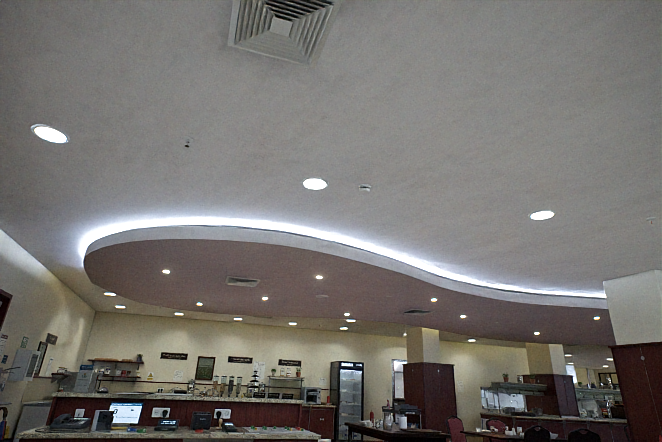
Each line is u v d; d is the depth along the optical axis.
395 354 12.055
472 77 2.223
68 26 2.028
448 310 7.190
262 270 5.274
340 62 2.160
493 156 2.937
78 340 9.011
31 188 3.762
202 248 4.529
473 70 2.176
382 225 4.228
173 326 10.505
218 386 10.334
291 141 2.866
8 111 2.694
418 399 9.607
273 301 7.120
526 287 6.293
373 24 1.931
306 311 7.891
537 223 4.012
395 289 5.925
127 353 9.992
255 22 1.923
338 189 3.516
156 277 5.850
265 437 3.136
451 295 6.119
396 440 4.958
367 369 11.646
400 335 12.043
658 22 1.871
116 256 4.952
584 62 2.099
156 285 6.326
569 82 2.232
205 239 4.246
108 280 6.138
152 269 5.449
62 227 4.685
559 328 8.387
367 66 2.179
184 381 10.151
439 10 1.849
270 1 1.815
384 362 11.869
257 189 3.582
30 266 5.833
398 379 16.798
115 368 9.776
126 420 3.249
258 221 4.270
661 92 2.281
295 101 2.467
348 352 11.649
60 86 2.441
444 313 7.466
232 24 1.959
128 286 6.468
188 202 3.900
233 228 4.298
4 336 5.388
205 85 2.371
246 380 10.584
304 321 10.374
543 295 6.677
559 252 4.760
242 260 4.894
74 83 2.410
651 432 4.871
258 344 10.980
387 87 2.321
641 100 2.345
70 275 6.806
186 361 10.317
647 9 1.812
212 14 1.920
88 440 2.824
